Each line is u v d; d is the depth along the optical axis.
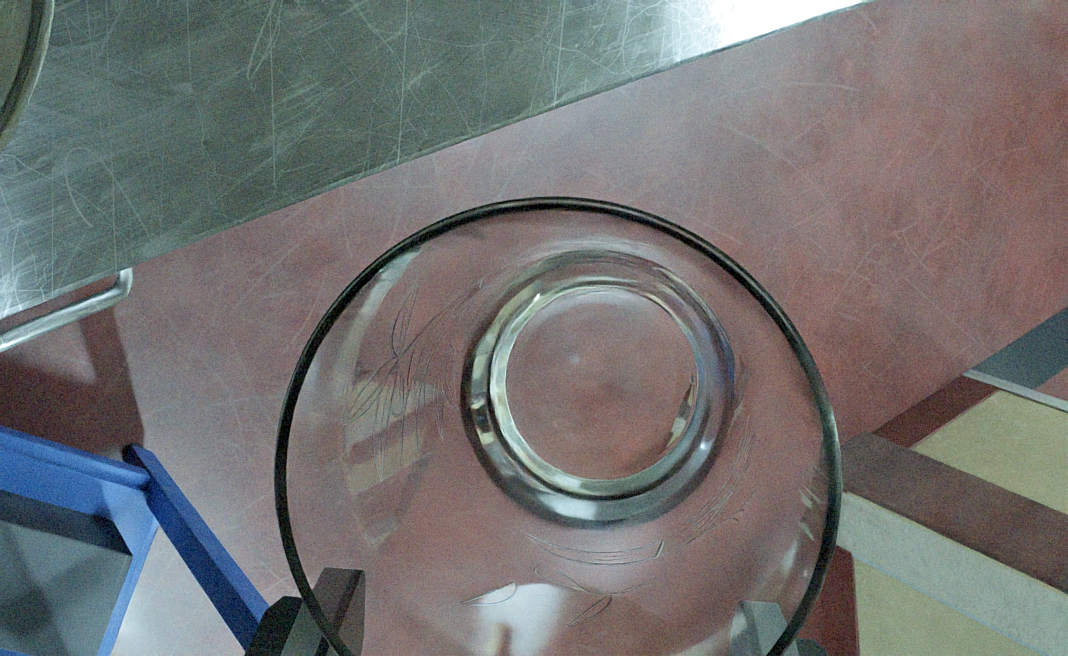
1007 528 1.737
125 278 0.601
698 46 0.645
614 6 0.611
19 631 1.141
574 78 0.610
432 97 0.571
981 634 1.794
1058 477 1.845
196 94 0.512
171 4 0.495
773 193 1.846
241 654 1.570
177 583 1.495
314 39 0.533
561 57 0.602
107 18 0.483
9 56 0.465
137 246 0.516
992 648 1.781
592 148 1.648
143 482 1.294
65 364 1.349
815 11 0.683
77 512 1.239
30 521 1.142
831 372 2.024
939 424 2.085
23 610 1.138
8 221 0.484
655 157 1.708
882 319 2.061
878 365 2.087
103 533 1.211
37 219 0.490
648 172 1.709
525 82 0.595
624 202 1.701
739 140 1.782
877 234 1.998
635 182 1.701
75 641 1.176
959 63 2.006
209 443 1.469
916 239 2.056
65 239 0.499
